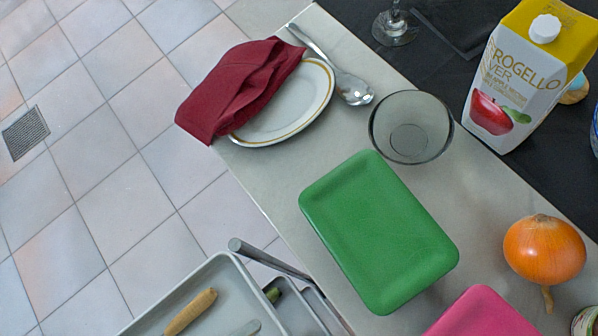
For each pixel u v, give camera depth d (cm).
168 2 180.1
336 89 55.3
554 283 37.3
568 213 43.5
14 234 152.0
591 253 41.7
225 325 49.3
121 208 146.2
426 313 43.0
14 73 185.1
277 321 45.9
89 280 138.4
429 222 40.0
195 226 137.5
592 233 42.2
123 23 181.3
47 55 184.6
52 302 138.3
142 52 172.1
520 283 42.1
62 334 133.2
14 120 173.9
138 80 166.8
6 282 145.1
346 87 54.6
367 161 43.8
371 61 55.8
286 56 56.6
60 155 161.2
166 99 160.0
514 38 31.9
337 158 51.6
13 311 140.2
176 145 151.1
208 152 147.1
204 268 50.9
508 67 34.2
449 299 43.0
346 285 45.7
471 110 43.9
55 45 185.9
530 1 32.3
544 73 31.6
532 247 37.1
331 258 47.2
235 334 47.9
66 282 140.0
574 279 41.1
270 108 55.8
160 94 161.6
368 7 59.1
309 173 51.6
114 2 187.9
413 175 48.7
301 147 53.2
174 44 169.9
